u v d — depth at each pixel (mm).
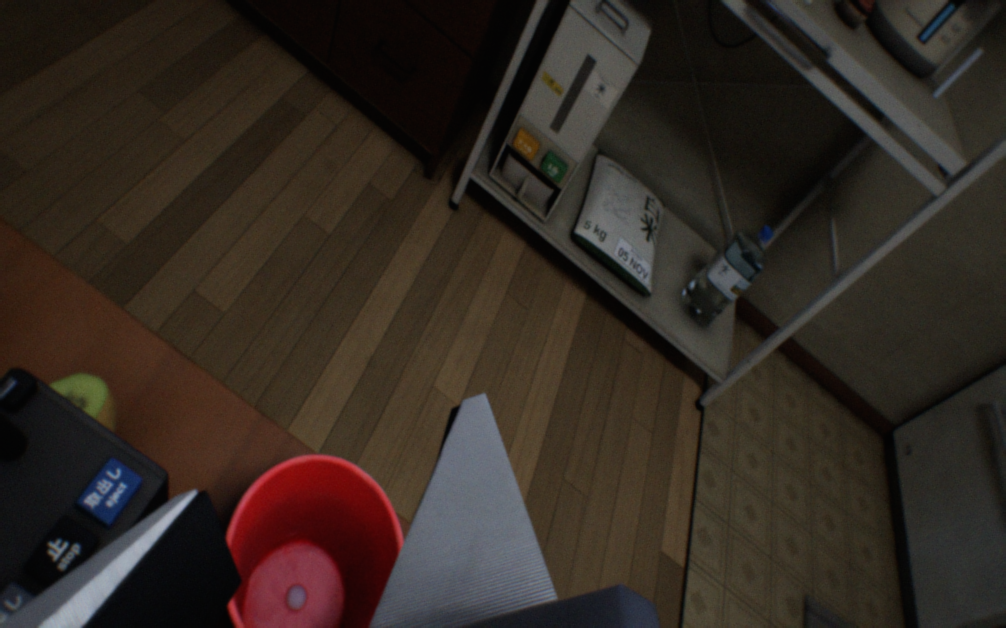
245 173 1422
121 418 425
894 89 1167
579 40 1312
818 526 1794
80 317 442
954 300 1806
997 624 1547
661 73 1740
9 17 1321
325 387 1269
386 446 1272
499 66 1906
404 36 1453
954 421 1888
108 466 282
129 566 74
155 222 1261
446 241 1622
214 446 445
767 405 1948
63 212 1181
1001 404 1743
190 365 463
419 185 1671
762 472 1788
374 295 1434
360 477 387
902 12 1226
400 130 1682
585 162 1846
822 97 1624
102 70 1369
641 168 1928
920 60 1251
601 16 1298
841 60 1143
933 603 1683
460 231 1664
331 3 1473
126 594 71
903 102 1155
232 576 89
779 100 1667
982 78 1474
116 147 1298
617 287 1645
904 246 1769
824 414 2073
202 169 1372
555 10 1747
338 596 430
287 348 1270
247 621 397
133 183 1278
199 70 1498
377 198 1578
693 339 1694
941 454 1877
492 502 52
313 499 404
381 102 1584
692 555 1522
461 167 1787
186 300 1216
